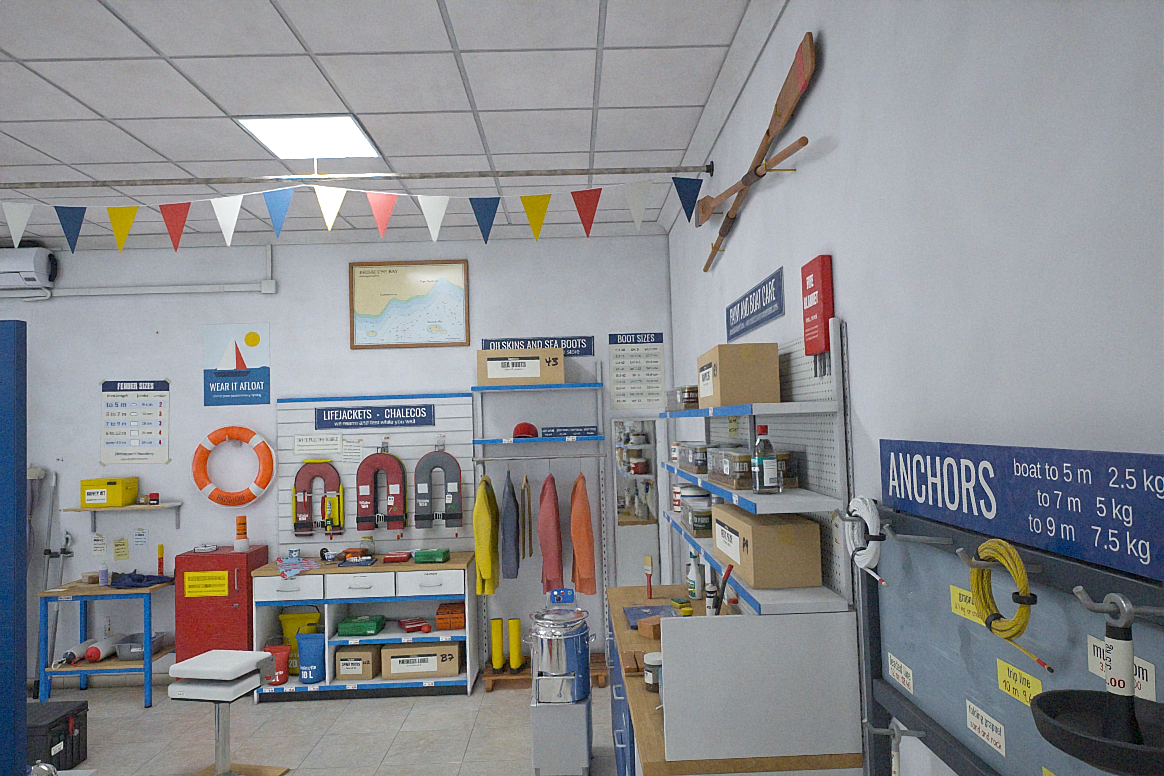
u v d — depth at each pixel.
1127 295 1.059
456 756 4.180
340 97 3.419
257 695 5.085
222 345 5.664
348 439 5.626
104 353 5.645
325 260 5.711
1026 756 1.295
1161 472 0.936
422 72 3.186
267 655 3.993
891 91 1.796
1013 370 1.337
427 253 5.730
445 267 5.718
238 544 5.311
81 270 5.668
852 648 2.091
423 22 2.792
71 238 3.918
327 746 4.367
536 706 3.768
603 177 4.633
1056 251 1.209
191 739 4.529
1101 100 1.098
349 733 4.543
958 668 1.518
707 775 2.068
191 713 4.951
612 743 4.284
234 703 5.108
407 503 5.615
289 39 2.884
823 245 2.304
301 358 5.675
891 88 1.795
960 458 1.421
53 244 5.637
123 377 5.640
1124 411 1.072
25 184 3.897
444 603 5.589
